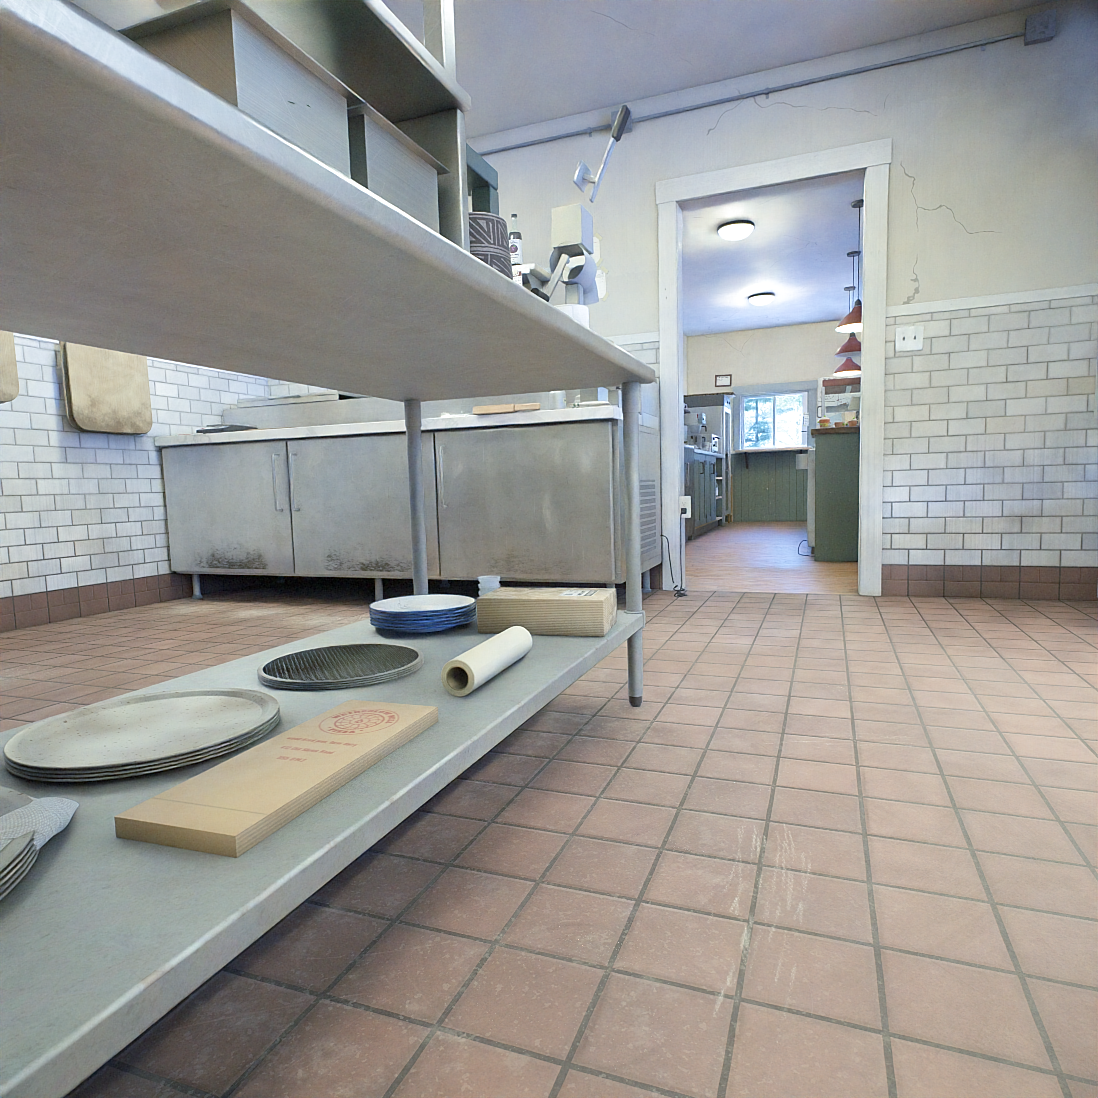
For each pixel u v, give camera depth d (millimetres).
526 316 1083
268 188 603
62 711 2016
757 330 9753
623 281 3860
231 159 550
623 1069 731
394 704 1065
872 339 3440
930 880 1054
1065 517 3249
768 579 4221
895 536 3504
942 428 3388
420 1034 785
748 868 1097
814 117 3457
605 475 3070
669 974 868
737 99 3560
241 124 545
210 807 735
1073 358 3182
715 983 851
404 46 779
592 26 3136
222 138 531
